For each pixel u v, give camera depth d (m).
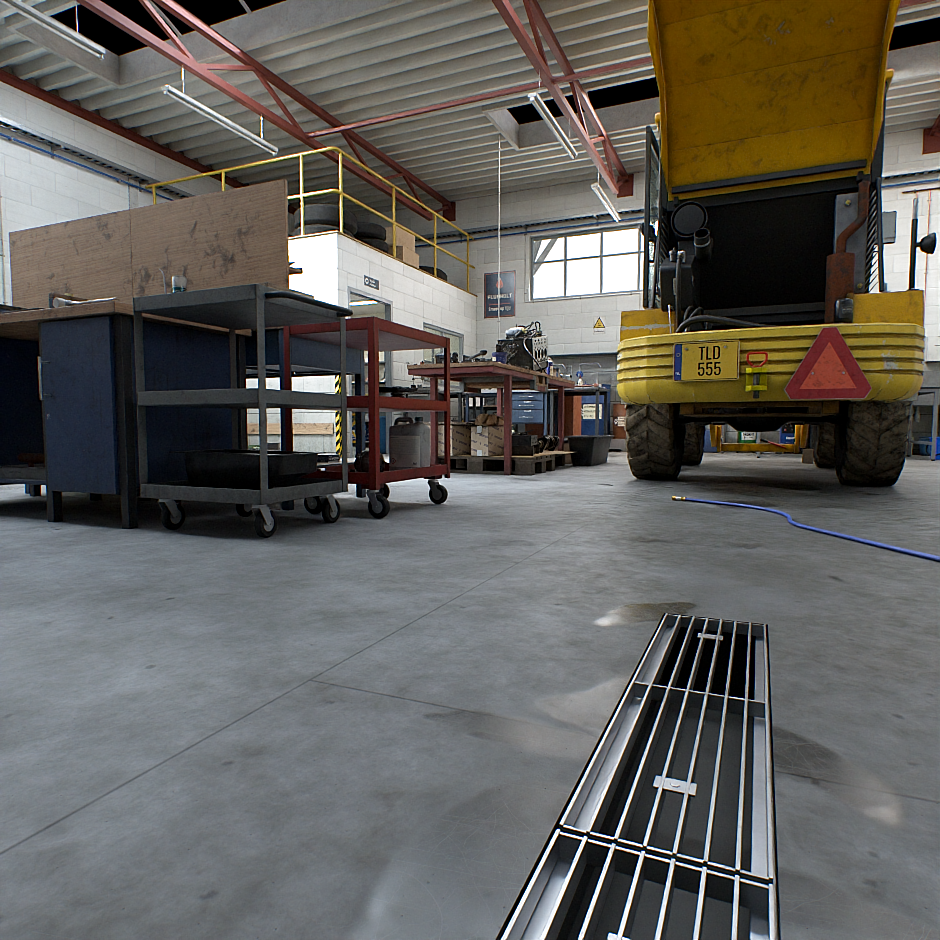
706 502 3.303
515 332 6.333
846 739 0.812
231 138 9.232
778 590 1.550
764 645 1.158
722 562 1.867
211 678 1.005
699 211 4.107
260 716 0.874
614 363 10.819
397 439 3.214
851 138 3.872
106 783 0.710
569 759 0.763
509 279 11.459
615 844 0.606
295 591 1.536
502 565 1.827
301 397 2.352
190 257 3.155
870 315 3.744
